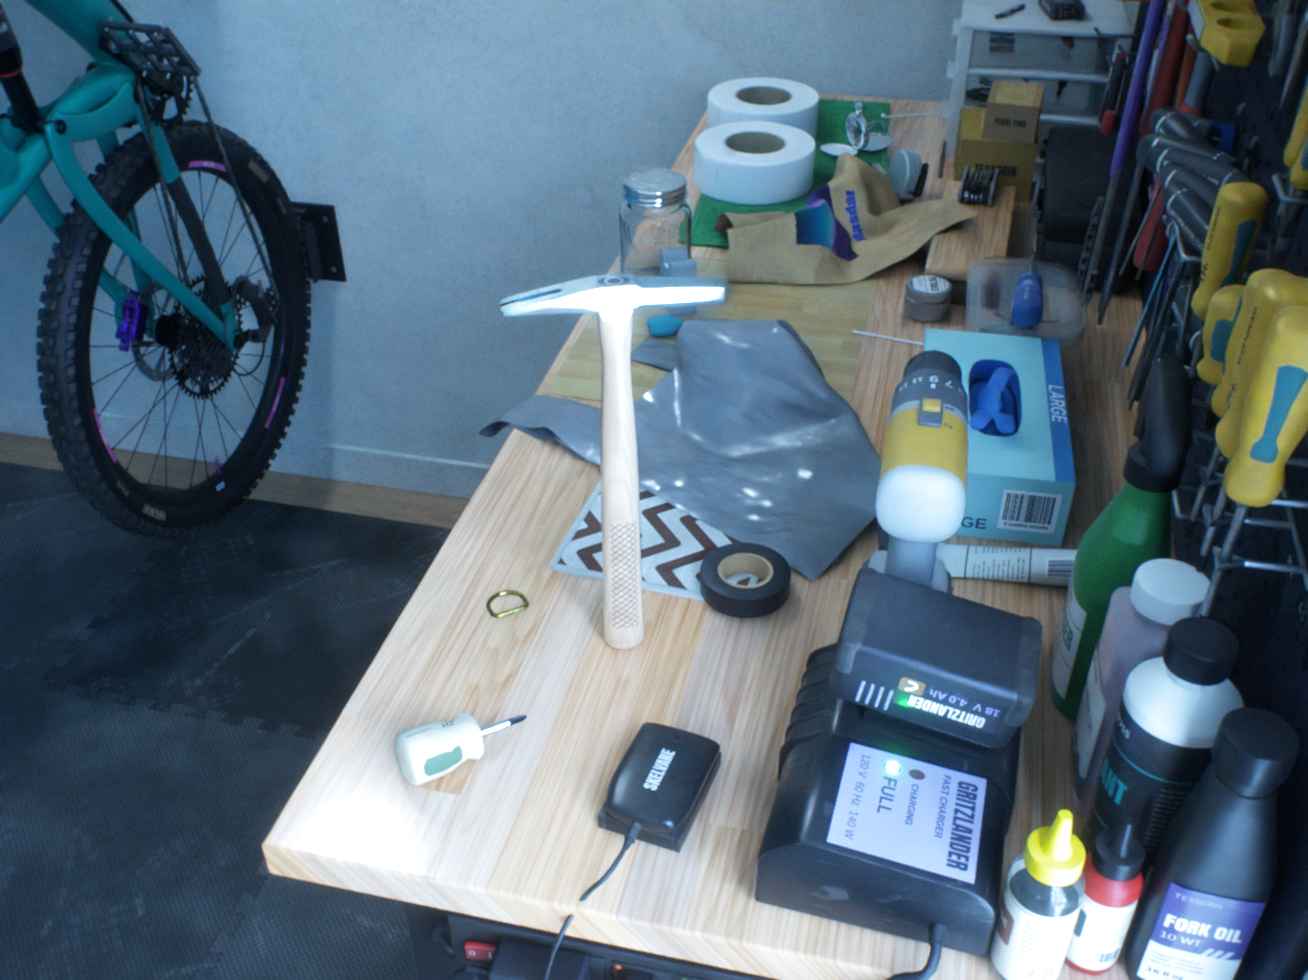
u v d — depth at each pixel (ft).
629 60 7.020
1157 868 2.318
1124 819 2.269
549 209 7.665
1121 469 3.819
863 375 4.263
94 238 6.141
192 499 7.361
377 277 8.239
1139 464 2.615
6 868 6.526
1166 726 2.252
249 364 8.913
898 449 2.725
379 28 7.252
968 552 3.462
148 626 8.001
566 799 2.814
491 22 7.078
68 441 6.308
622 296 2.615
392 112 7.537
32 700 7.486
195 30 7.528
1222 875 2.193
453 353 8.448
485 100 7.355
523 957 2.691
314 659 7.755
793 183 5.344
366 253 8.152
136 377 9.232
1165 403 2.533
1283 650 2.411
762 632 3.248
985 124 5.250
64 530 8.796
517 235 7.819
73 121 5.816
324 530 8.783
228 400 9.153
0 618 8.068
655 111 7.154
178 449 9.489
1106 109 4.706
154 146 6.339
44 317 6.108
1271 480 2.144
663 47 6.933
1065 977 2.457
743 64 6.885
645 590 3.382
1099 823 2.484
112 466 6.592
